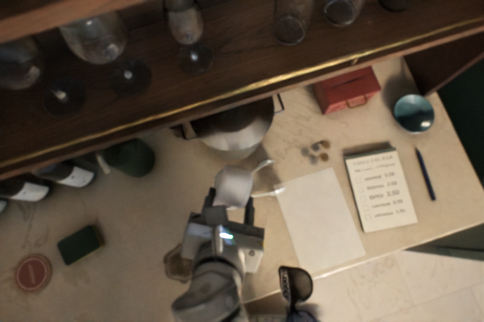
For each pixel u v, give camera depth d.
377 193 0.880
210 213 0.398
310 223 0.874
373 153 0.902
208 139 0.736
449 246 1.241
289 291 0.524
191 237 0.449
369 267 1.723
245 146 0.733
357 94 0.858
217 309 0.353
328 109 0.890
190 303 0.366
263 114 0.742
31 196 0.827
